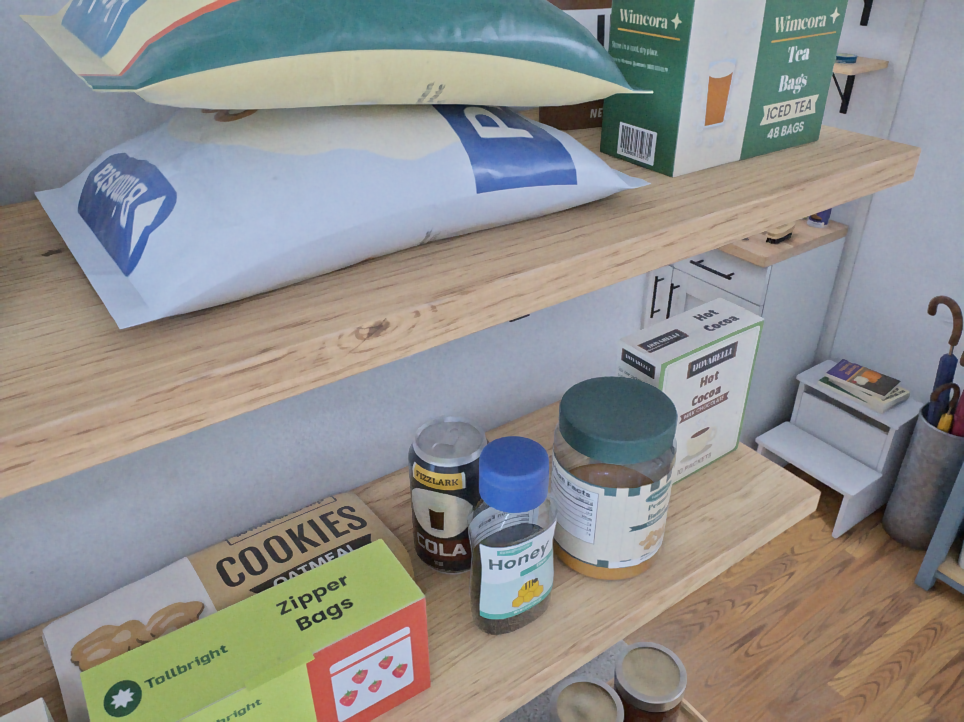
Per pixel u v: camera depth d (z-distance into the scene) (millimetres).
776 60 494
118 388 283
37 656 559
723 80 474
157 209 331
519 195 394
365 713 506
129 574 622
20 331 320
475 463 568
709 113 480
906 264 2436
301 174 335
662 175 492
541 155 398
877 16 2281
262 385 307
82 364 297
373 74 323
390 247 370
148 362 298
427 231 375
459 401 760
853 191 512
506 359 774
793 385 2809
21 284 359
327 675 468
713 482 719
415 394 721
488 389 777
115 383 285
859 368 2588
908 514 2448
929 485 2362
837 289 2657
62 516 567
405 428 733
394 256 384
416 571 627
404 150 358
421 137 365
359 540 596
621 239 401
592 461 672
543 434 784
